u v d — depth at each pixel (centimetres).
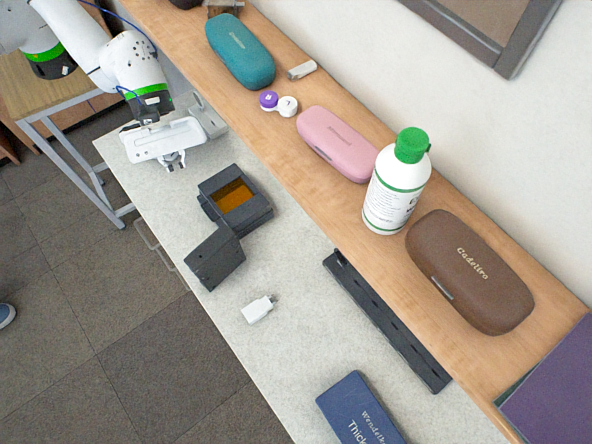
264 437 155.5
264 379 88.1
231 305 95.6
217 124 117.1
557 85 37.8
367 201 51.4
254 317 91.7
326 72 69.1
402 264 53.2
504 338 48.8
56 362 167.9
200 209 107.3
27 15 112.5
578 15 33.1
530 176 46.6
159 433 156.1
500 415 45.0
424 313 50.2
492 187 52.7
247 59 64.3
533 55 38.1
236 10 75.4
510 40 37.6
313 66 68.3
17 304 179.1
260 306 92.9
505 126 45.4
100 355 169.2
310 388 87.3
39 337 172.6
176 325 174.9
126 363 167.8
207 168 113.3
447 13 41.9
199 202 106.8
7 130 223.5
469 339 48.8
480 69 43.8
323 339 92.0
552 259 51.3
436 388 84.9
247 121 64.1
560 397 44.8
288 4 67.3
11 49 115.1
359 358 90.1
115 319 176.1
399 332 90.2
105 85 99.1
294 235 103.9
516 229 53.5
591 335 47.8
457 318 49.9
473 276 46.5
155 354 169.4
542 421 43.7
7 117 188.8
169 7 76.8
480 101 46.3
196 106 120.3
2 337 172.5
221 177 103.0
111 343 171.4
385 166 43.9
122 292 181.6
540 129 42.0
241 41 66.1
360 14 54.3
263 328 93.1
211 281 92.9
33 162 213.7
